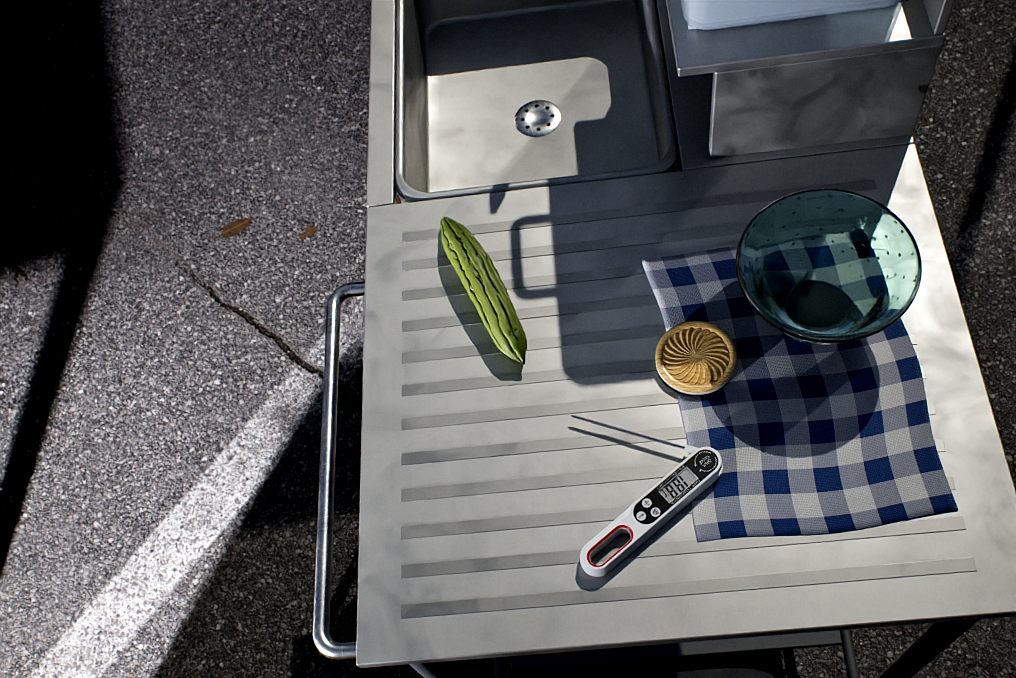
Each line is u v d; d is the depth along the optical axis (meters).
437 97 1.325
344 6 2.469
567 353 0.993
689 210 1.052
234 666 1.766
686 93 1.122
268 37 2.452
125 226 2.239
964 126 2.097
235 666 1.766
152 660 1.788
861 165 1.052
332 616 1.786
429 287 1.046
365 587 0.910
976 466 0.894
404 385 0.997
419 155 1.230
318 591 0.984
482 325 1.019
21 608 1.861
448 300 1.037
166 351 2.078
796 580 0.867
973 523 0.872
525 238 1.060
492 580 0.899
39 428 2.031
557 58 1.331
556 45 1.342
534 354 0.997
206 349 2.069
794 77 0.976
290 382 2.010
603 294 1.018
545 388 0.978
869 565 0.866
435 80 1.339
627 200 1.066
